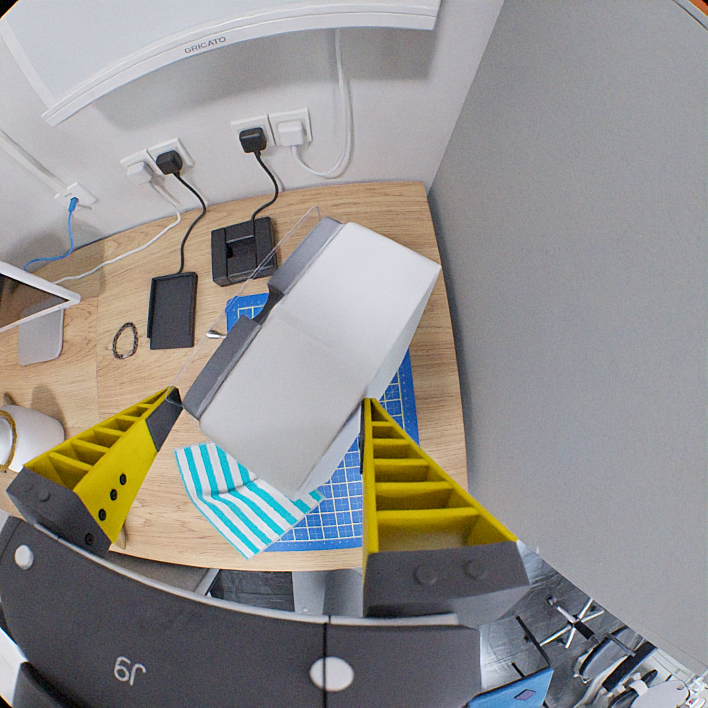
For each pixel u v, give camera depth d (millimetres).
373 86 337
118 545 452
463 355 564
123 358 522
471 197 424
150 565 481
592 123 156
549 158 228
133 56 137
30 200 317
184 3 113
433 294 554
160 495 501
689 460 118
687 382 125
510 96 247
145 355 527
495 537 62
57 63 95
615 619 1167
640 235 151
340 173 549
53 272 536
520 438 372
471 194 422
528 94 217
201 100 303
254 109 350
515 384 380
